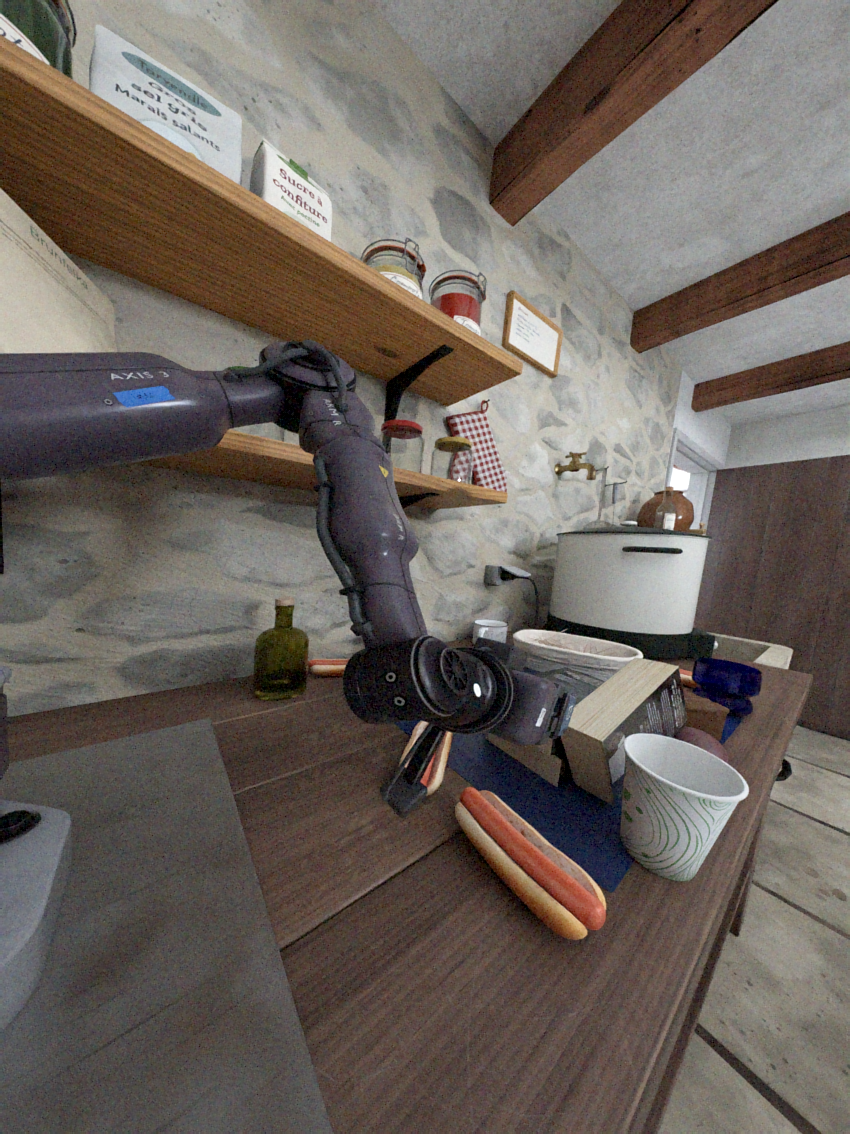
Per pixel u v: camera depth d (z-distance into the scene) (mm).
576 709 355
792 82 653
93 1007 165
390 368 645
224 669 586
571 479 1173
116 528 477
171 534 516
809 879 979
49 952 186
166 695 517
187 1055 151
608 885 252
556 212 924
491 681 201
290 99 532
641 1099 154
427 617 855
